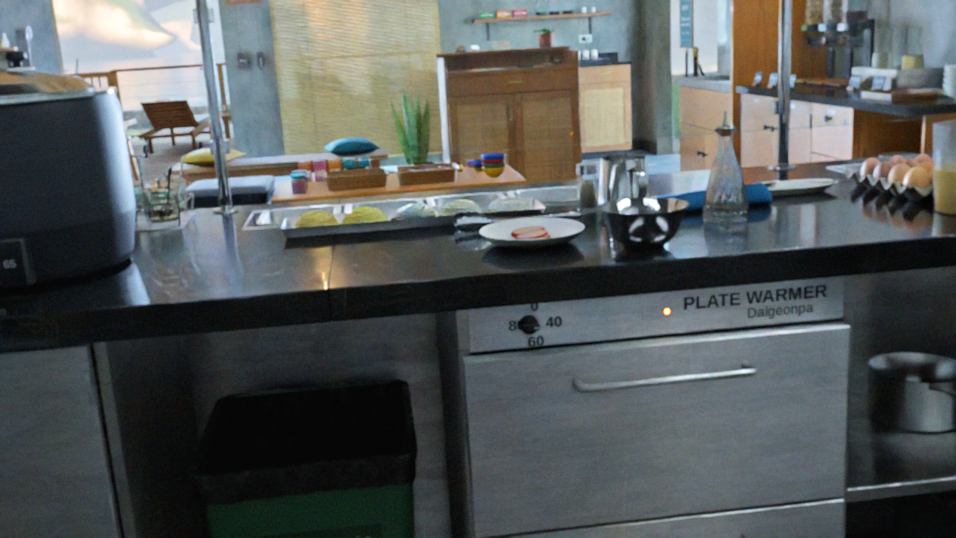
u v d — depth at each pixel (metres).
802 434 1.504
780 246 1.450
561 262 1.434
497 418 1.439
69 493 1.400
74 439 1.383
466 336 1.437
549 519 1.488
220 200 2.056
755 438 1.496
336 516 1.548
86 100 1.479
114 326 1.343
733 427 1.487
